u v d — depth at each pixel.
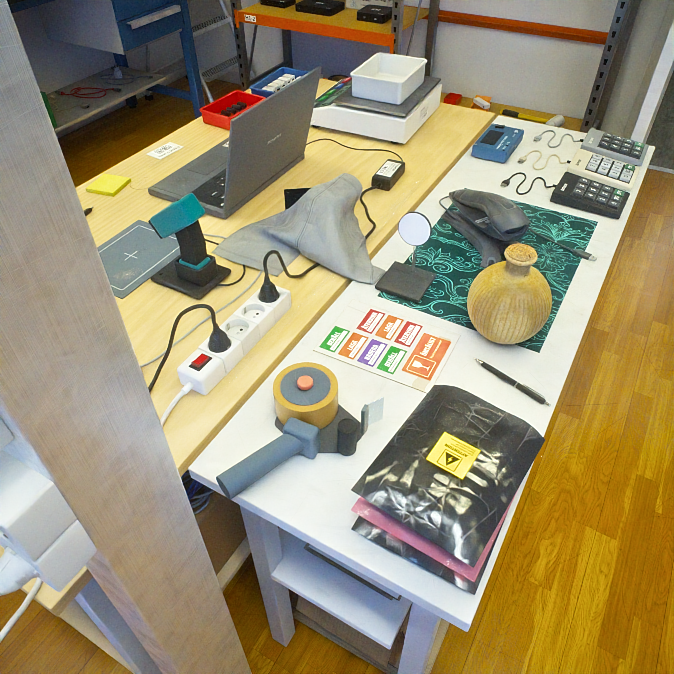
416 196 1.328
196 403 0.893
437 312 1.034
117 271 1.139
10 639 1.343
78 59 3.237
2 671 1.294
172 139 1.569
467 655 1.300
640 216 2.588
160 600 0.672
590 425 1.757
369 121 1.498
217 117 1.593
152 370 0.945
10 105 0.320
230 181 1.197
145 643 0.770
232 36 3.642
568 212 1.267
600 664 1.282
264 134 1.216
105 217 1.288
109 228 1.255
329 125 1.562
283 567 1.048
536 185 1.354
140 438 0.530
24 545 0.446
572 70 2.773
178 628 0.740
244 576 1.440
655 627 1.336
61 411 0.433
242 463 0.760
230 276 1.124
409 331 0.998
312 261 1.154
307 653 1.309
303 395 0.830
